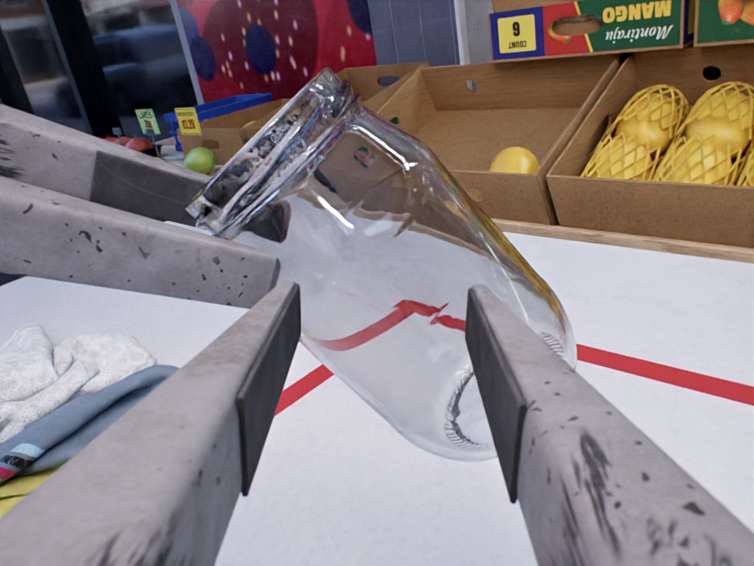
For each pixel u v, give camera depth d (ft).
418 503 1.279
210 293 0.533
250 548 1.241
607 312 1.859
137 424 0.284
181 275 0.520
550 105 3.546
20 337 2.197
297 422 1.603
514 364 0.364
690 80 2.969
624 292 1.954
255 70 7.355
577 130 2.755
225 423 0.300
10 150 0.665
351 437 1.512
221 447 0.290
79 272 0.498
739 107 2.553
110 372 1.835
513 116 3.668
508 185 2.782
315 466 1.436
